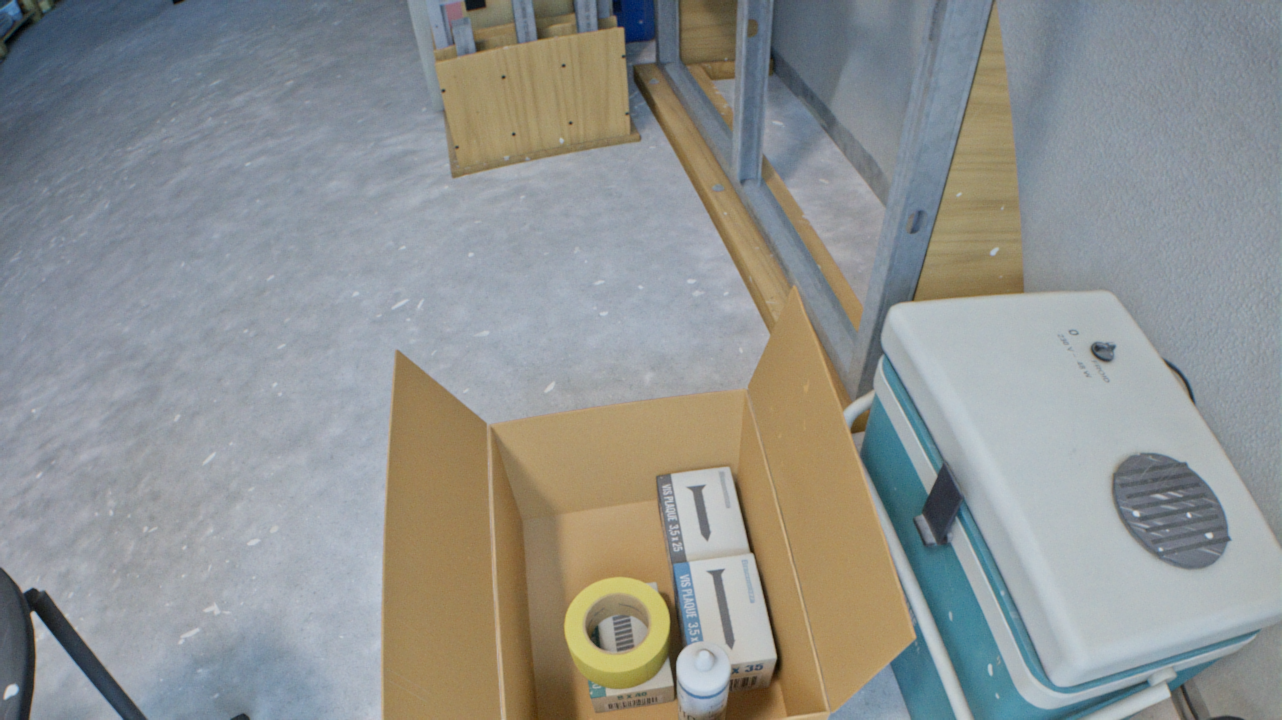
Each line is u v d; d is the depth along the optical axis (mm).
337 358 1116
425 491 668
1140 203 670
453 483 715
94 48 2032
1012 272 817
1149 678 599
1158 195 639
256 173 1367
